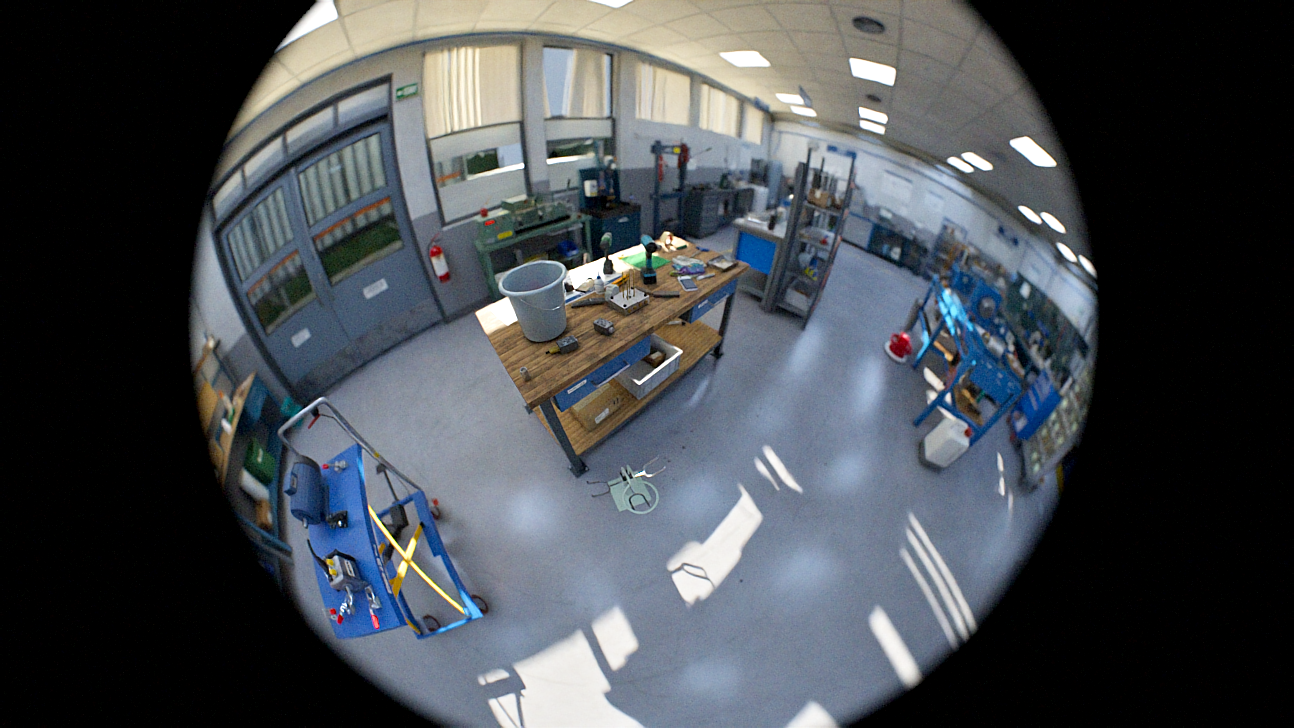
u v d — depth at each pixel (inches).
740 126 190.28
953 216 113.21
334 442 40.28
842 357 83.33
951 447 32.39
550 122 94.37
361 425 50.32
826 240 81.28
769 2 32.58
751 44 68.64
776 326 99.33
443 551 27.00
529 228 95.60
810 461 53.01
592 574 34.63
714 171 190.50
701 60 101.37
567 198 117.89
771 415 66.18
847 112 121.52
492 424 62.35
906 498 35.26
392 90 37.07
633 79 102.82
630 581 33.83
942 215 123.93
